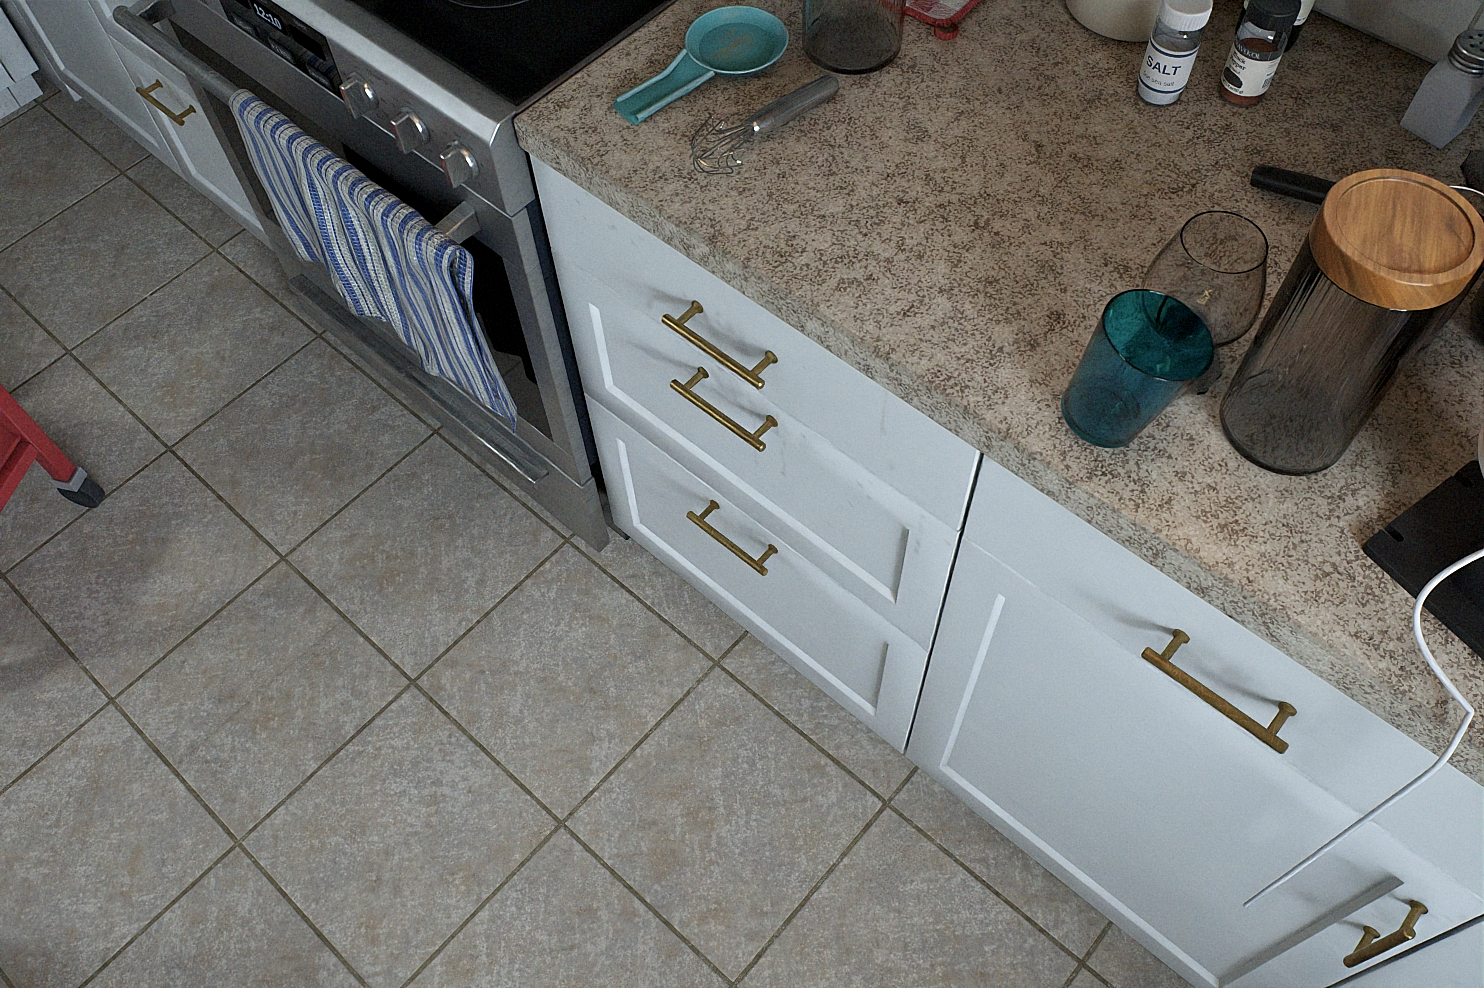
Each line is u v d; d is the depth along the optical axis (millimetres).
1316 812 1028
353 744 1809
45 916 1689
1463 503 907
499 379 1545
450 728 1817
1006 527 1070
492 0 1272
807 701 1821
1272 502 924
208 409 2148
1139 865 1374
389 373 2048
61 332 2254
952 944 1631
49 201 2439
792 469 1312
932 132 1149
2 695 1870
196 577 1969
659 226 1123
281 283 2299
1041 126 1148
